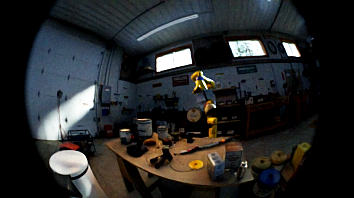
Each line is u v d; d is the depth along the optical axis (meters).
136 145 0.516
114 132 2.514
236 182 0.142
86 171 0.174
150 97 3.494
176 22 2.175
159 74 3.439
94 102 1.999
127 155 0.421
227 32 2.368
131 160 0.374
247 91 2.009
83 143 0.876
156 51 3.694
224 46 2.260
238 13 1.447
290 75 1.041
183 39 3.151
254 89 1.899
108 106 2.514
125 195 0.366
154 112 2.694
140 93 3.784
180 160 0.406
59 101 0.855
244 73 2.089
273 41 1.414
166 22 2.246
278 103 1.059
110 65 2.676
